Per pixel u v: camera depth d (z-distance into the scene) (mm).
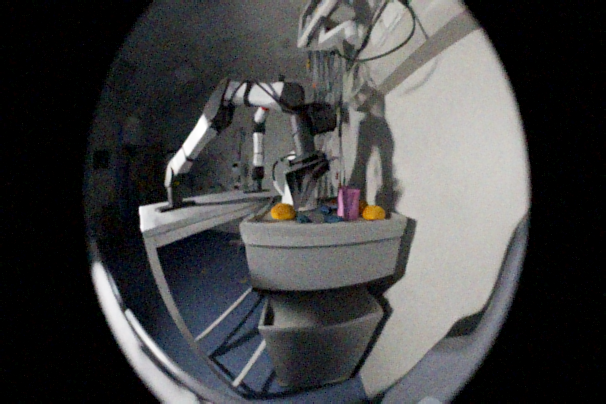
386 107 438
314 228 271
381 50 269
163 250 1372
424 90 225
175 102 1852
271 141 2412
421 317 210
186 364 245
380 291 464
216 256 1771
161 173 2188
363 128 667
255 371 465
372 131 576
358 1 352
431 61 156
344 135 980
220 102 280
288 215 360
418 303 242
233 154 2372
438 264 207
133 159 1878
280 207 367
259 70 1936
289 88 290
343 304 421
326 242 276
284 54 1622
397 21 143
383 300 428
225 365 425
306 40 494
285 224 271
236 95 297
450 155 183
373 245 296
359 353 359
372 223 282
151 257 138
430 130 240
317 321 357
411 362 157
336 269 294
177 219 236
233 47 1235
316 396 336
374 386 246
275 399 297
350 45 648
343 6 272
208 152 2157
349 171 907
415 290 271
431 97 206
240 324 826
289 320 358
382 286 457
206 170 2346
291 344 317
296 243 271
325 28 387
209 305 897
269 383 403
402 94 327
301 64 1888
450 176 189
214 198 577
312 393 358
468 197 133
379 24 210
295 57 1709
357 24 475
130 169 1876
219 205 432
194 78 1494
